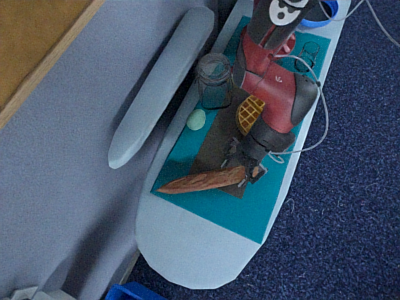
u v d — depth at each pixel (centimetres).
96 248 98.6
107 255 111.4
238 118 81.2
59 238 73.4
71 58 53.5
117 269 130.6
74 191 71.7
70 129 61.1
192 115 80.5
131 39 70.1
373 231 152.0
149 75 78.5
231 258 69.4
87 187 77.1
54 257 74.7
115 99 73.6
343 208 158.0
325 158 171.0
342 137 176.0
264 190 75.9
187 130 85.1
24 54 42.4
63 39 47.4
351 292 140.8
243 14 104.0
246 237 71.1
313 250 150.0
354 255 147.7
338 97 188.3
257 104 82.7
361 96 187.5
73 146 64.3
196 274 68.5
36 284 71.4
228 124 84.8
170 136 84.7
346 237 151.6
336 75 195.8
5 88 41.6
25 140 50.5
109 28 60.6
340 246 150.0
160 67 79.2
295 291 142.6
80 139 65.8
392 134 174.7
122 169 94.1
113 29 62.0
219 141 82.6
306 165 169.9
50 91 51.7
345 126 179.1
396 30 209.0
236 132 83.5
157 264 70.0
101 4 52.7
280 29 44.5
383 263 145.3
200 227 73.0
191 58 81.1
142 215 75.3
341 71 196.9
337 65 199.2
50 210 65.3
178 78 78.1
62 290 86.2
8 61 40.4
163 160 81.6
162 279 148.9
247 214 73.6
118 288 121.7
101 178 82.7
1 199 50.4
